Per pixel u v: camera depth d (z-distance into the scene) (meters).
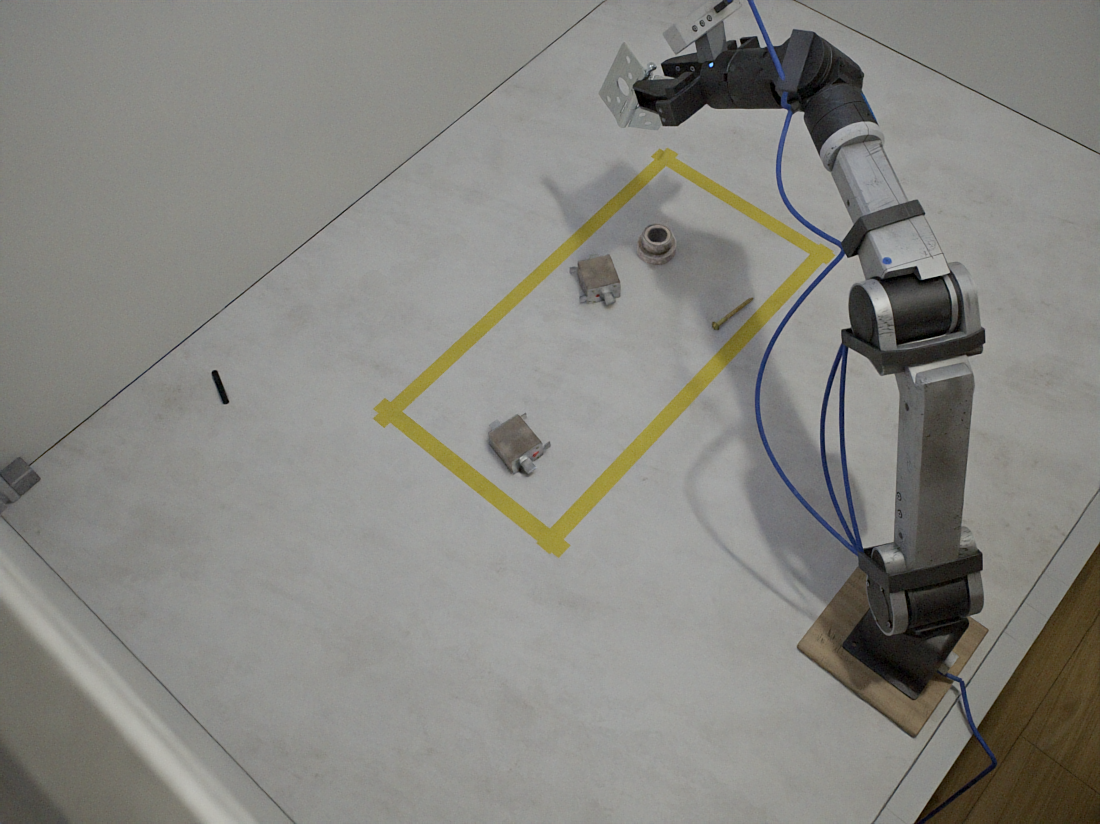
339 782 1.089
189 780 0.098
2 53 0.979
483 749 1.101
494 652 1.153
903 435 0.937
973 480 1.241
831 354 1.337
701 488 1.247
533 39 1.606
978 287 1.383
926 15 1.538
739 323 1.366
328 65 1.306
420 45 1.416
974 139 1.517
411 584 1.197
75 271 1.183
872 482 1.244
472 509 1.243
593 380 1.329
